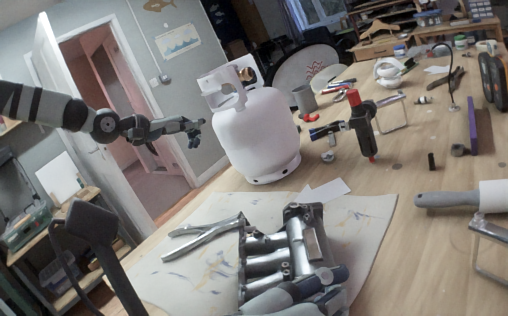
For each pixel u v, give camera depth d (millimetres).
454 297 283
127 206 2065
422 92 864
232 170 957
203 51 3316
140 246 755
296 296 177
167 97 3013
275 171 765
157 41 2910
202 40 3303
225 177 931
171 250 678
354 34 4298
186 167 3157
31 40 1998
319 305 172
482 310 241
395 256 398
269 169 749
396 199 506
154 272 621
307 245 404
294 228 452
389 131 734
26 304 1464
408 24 4008
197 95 3267
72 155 2329
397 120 776
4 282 1374
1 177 1864
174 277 579
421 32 2063
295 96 1127
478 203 360
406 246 404
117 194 2078
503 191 322
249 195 764
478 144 509
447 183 470
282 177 774
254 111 693
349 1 4548
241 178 877
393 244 421
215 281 523
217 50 3453
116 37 2635
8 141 1914
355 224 504
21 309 1561
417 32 2088
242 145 724
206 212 778
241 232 517
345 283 399
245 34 6212
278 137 725
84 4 2321
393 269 379
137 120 567
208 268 566
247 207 717
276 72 2762
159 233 780
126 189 1819
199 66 3281
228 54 5482
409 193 504
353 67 1517
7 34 1817
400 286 347
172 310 488
